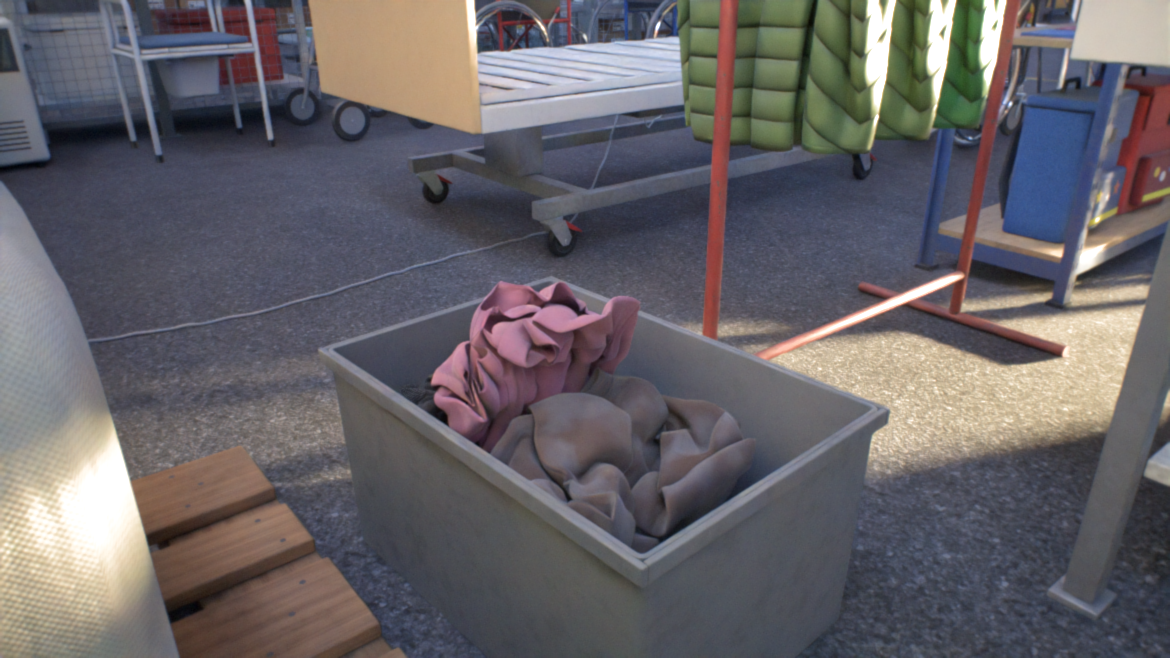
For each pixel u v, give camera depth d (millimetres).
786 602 964
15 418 440
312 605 930
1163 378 966
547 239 2420
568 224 2419
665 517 1035
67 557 473
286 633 891
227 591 983
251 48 3769
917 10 1239
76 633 491
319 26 2597
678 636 815
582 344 1082
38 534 458
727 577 845
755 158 2843
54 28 3961
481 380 1041
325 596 943
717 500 1048
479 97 2018
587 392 1134
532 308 1072
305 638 884
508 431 1032
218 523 1103
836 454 908
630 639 779
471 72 1981
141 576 527
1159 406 993
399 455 1054
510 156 2621
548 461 1014
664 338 1203
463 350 1062
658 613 774
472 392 1115
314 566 990
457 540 1001
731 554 835
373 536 1216
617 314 1070
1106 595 1122
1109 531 1060
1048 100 2066
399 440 1039
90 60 4091
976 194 1863
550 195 2548
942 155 2222
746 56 1338
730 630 888
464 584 1025
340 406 1156
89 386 481
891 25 1272
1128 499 1043
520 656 968
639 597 751
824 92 1216
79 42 3864
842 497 977
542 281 1362
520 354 1003
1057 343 1820
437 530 1036
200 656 862
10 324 441
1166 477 1027
